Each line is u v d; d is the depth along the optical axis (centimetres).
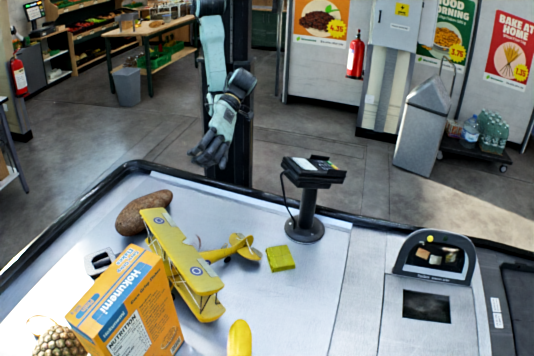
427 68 329.5
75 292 79.8
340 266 92.5
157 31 383.4
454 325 72.9
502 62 293.3
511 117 320.0
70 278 83.4
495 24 275.2
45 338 55.8
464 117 342.4
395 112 315.5
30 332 65.2
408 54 281.6
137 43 660.3
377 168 294.1
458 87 327.6
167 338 63.3
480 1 265.9
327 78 372.4
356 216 104.9
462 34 295.7
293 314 79.5
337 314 78.3
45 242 92.1
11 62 272.5
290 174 87.5
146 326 54.7
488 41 288.2
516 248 90.7
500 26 274.0
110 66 408.2
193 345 71.2
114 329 46.0
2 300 74.1
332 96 382.1
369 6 314.7
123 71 391.1
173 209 110.4
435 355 66.5
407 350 68.6
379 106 312.7
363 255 94.6
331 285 87.0
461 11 283.0
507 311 74.0
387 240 99.5
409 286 84.7
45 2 445.6
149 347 56.9
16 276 81.2
